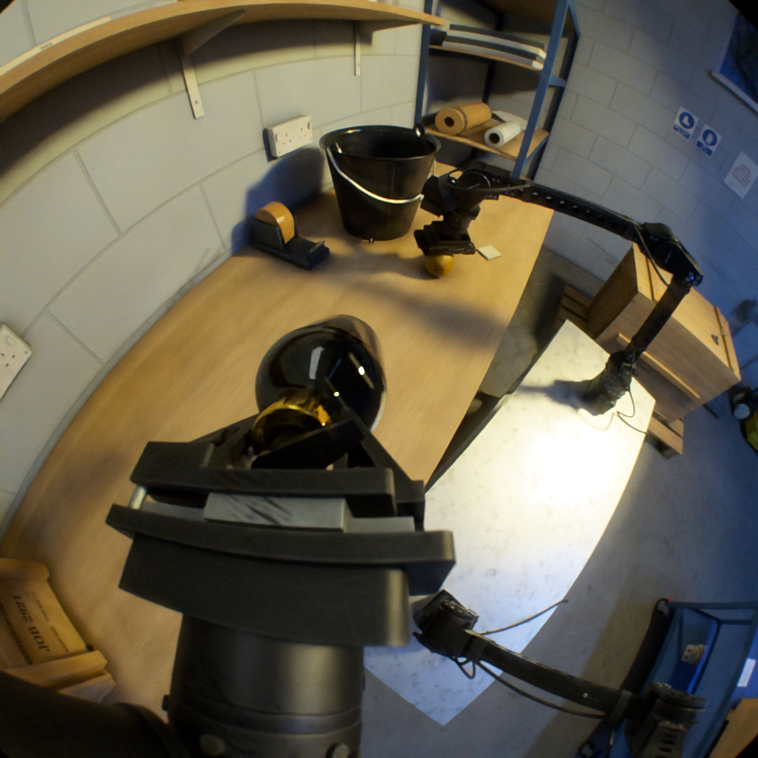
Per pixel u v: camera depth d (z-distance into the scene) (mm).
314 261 709
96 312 478
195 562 60
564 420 747
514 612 516
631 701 139
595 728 583
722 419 1447
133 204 431
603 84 930
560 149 1509
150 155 395
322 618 50
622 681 713
